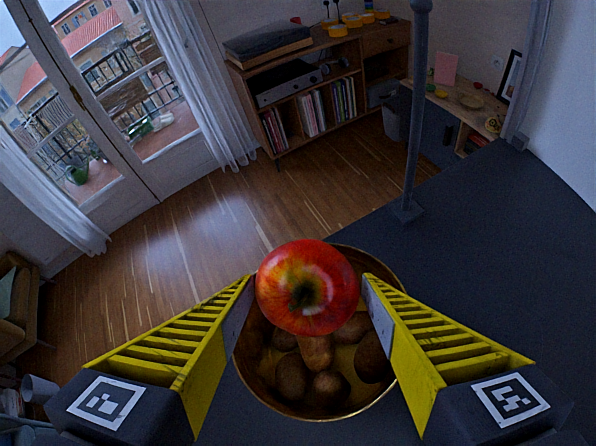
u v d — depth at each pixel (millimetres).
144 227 1928
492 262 455
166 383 72
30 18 707
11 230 1322
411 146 414
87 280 1758
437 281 465
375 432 345
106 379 61
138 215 2024
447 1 1110
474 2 966
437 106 1249
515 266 436
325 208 1675
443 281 462
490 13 930
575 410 244
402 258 507
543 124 499
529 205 498
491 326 391
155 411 54
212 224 1792
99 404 50
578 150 426
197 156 1943
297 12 1504
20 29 711
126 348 81
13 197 1213
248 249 1620
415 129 383
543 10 302
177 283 1583
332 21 1456
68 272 1859
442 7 1170
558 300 371
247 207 1811
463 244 492
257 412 398
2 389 1103
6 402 953
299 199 1757
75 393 52
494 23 951
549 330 348
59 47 940
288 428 374
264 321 417
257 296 166
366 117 2111
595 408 224
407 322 103
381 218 567
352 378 395
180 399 63
